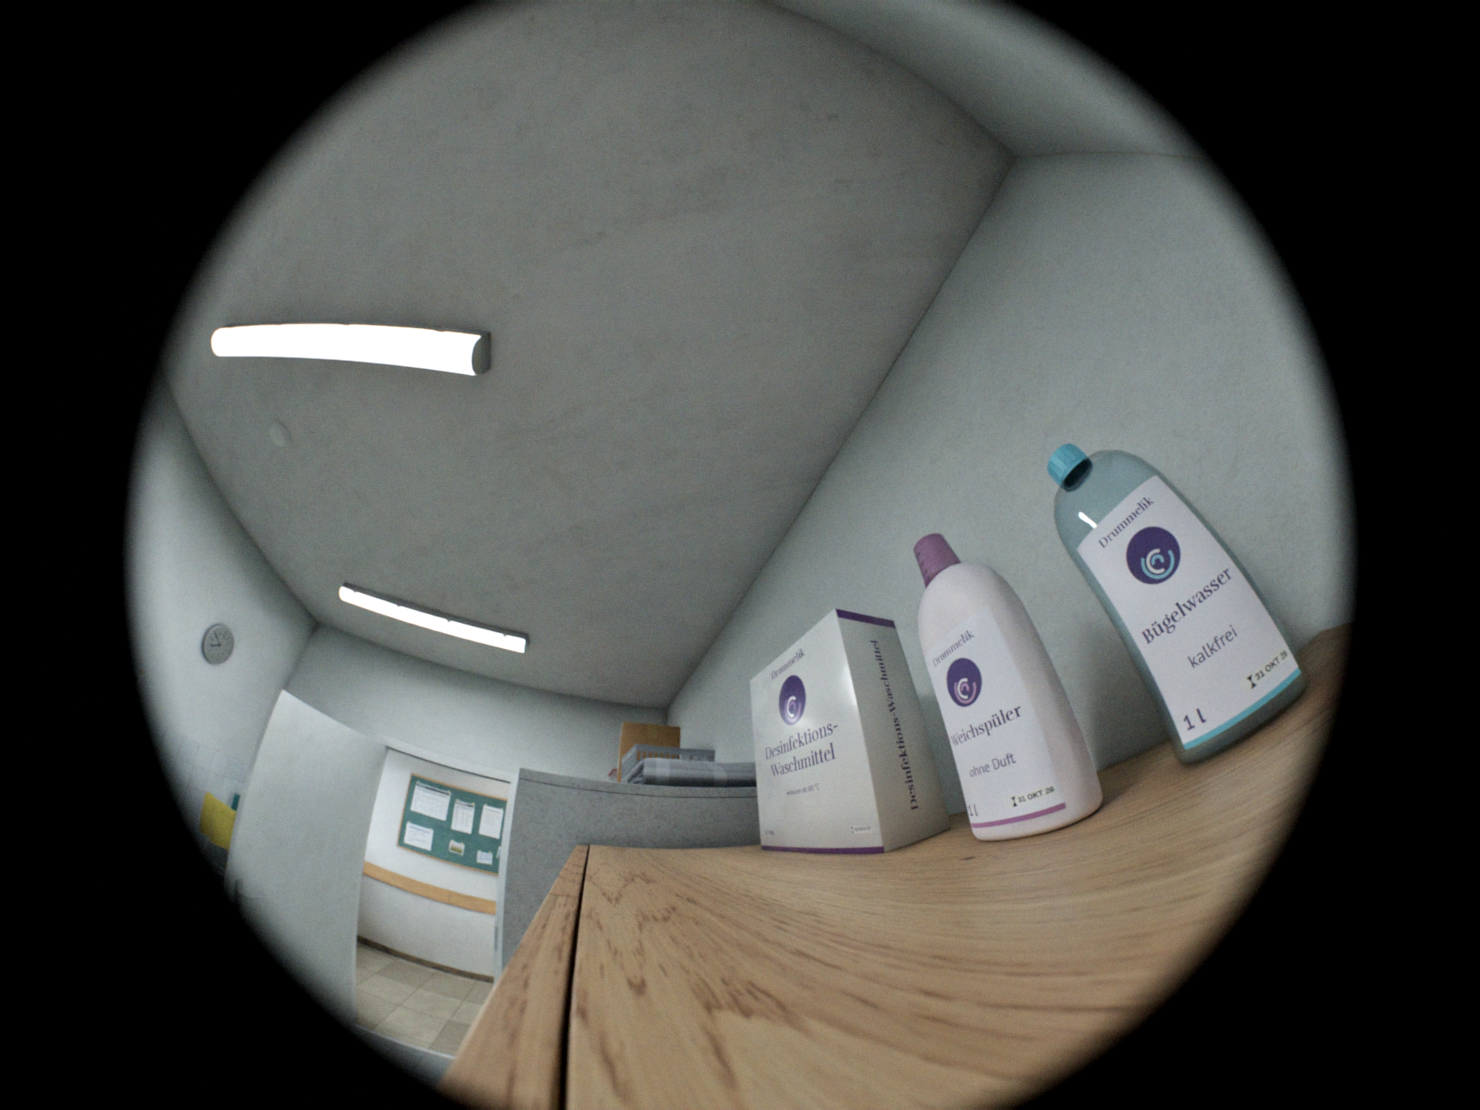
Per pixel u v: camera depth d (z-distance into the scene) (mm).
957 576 237
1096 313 266
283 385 476
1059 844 89
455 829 2071
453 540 1091
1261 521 100
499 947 991
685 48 215
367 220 298
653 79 261
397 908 1260
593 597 1395
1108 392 269
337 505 875
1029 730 149
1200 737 68
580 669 1959
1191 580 92
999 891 72
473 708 1937
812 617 891
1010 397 424
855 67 239
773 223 507
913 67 211
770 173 428
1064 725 139
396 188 277
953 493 527
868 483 774
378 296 444
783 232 521
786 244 540
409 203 318
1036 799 127
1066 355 324
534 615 1491
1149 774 106
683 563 1260
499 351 642
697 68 252
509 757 1850
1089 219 229
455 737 1751
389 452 773
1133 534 129
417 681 1834
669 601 1436
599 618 1520
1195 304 130
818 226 509
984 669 191
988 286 456
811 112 326
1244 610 62
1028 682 163
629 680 2089
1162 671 100
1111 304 241
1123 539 135
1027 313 381
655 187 437
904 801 259
